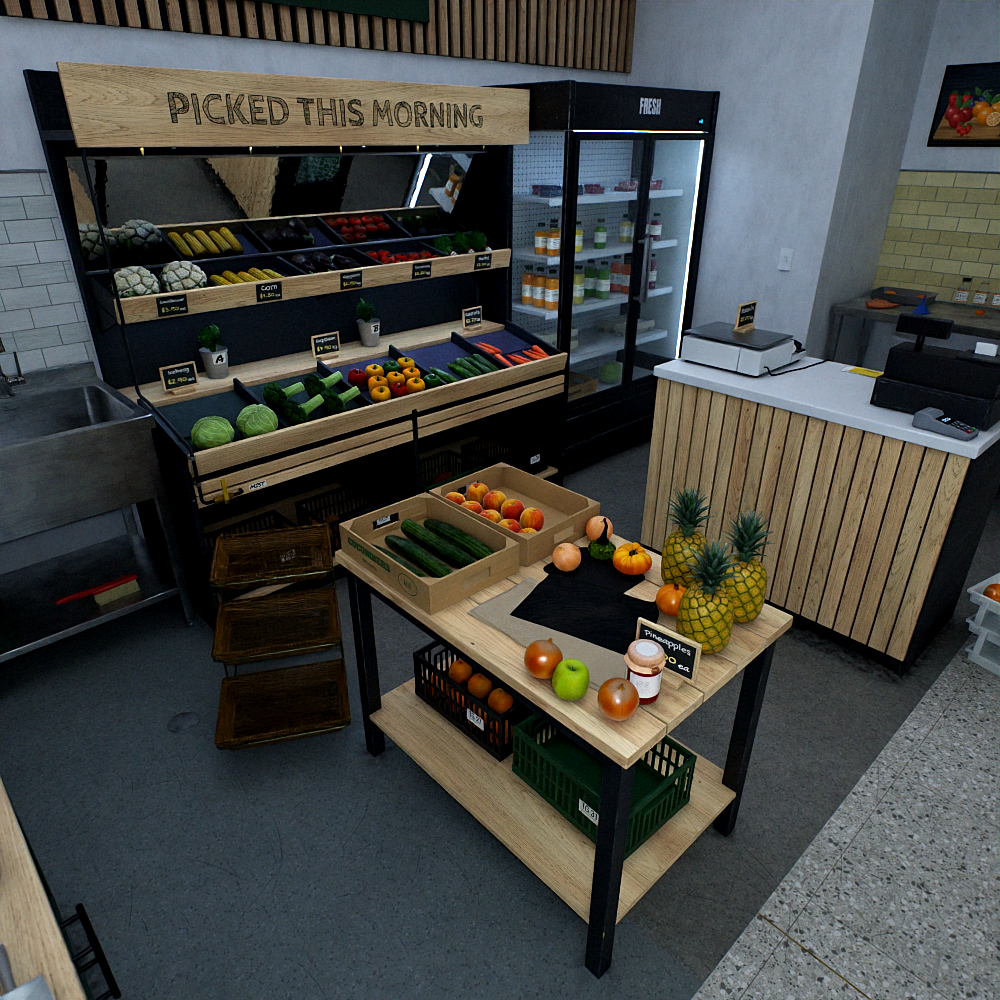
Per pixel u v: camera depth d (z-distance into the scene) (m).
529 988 1.636
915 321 2.316
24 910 0.871
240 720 2.266
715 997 1.619
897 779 2.170
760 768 2.209
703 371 2.826
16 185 2.468
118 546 3.024
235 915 1.791
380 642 2.763
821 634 2.793
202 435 2.495
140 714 2.417
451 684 2.053
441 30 3.339
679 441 2.938
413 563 1.846
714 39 3.861
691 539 1.693
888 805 2.086
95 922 1.775
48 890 1.656
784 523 2.702
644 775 1.947
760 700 1.782
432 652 2.709
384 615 2.920
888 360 2.398
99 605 2.641
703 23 3.877
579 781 1.730
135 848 1.960
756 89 3.784
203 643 2.758
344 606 2.976
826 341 4.205
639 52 4.198
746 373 2.755
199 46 2.712
